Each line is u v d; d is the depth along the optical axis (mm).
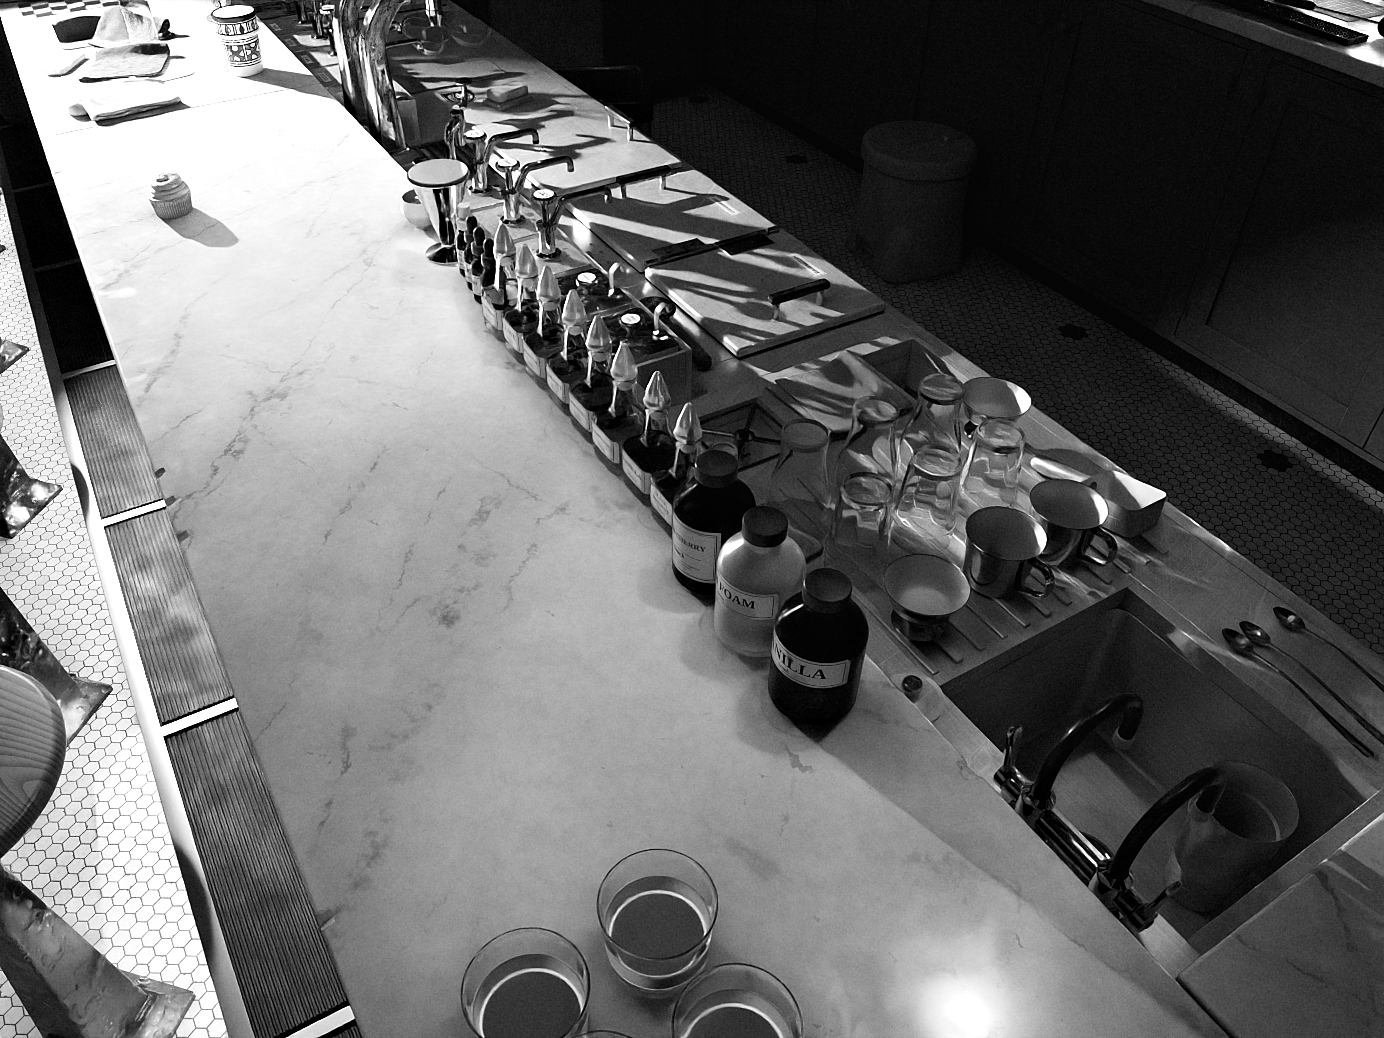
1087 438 2799
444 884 795
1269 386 2755
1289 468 2721
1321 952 762
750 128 4320
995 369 3034
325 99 1966
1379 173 2337
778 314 1644
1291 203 2542
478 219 1731
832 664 853
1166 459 2739
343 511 1106
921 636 1181
